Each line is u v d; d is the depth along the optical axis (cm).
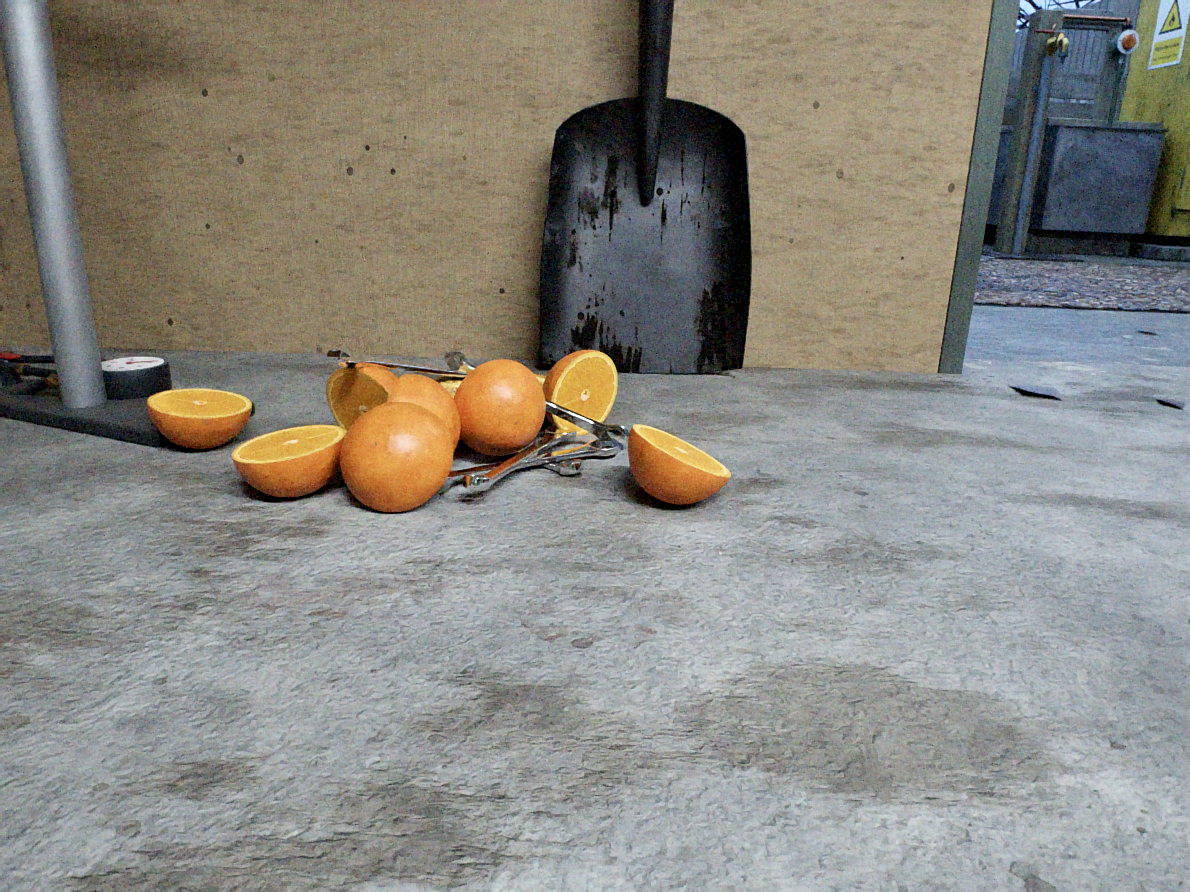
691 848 26.0
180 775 28.5
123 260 95.5
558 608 40.8
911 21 84.9
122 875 24.2
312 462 51.1
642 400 80.7
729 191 88.6
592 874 24.9
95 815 26.5
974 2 84.1
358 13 86.3
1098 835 26.7
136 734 30.5
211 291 96.4
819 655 37.2
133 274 96.0
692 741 31.2
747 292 87.0
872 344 96.0
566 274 90.5
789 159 89.7
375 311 96.6
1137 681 35.5
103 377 69.8
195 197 92.9
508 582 43.3
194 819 26.5
